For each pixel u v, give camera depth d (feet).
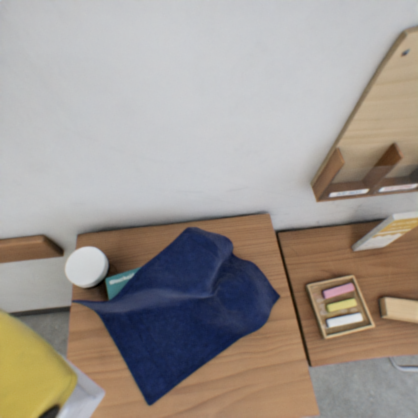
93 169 1.647
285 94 1.334
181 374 1.824
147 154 1.588
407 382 4.566
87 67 1.090
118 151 1.538
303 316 2.445
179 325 1.962
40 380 0.374
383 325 2.411
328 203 2.447
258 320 1.846
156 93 1.241
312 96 1.364
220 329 1.931
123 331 1.941
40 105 1.214
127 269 2.155
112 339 1.929
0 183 1.649
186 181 1.873
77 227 2.264
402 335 2.377
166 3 0.929
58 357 0.416
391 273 2.622
